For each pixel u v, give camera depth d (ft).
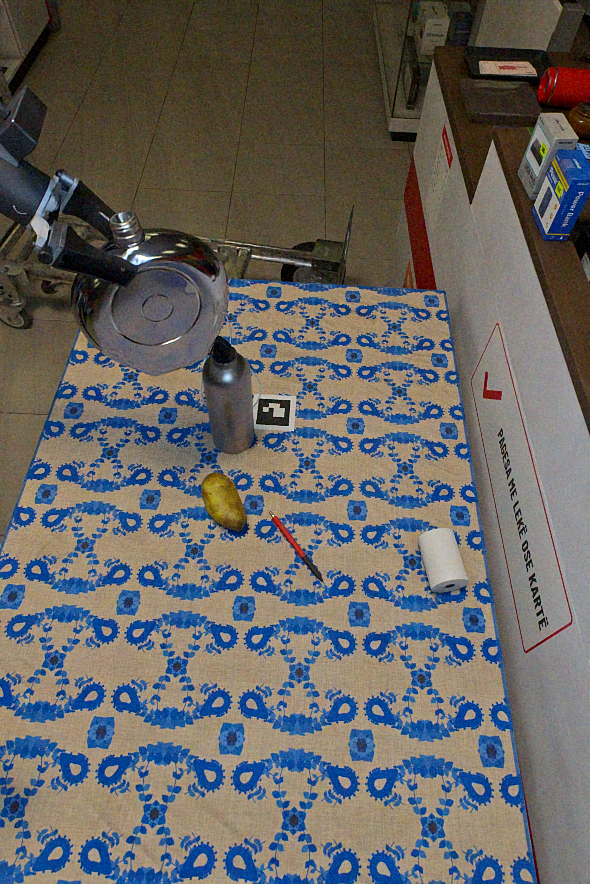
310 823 2.219
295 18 12.727
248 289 3.920
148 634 2.598
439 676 2.543
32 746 2.331
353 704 2.465
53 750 2.325
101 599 2.680
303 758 2.343
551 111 4.397
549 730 2.462
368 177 9.292
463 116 4.302
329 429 3.281
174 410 3.316
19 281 6.577
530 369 2.786
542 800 2.503
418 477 3.122
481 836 2.216
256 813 2.231
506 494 3.028
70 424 3.233
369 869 2.145
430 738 2.402
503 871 2.157
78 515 2.918
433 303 3.911
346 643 2.609
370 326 3.763
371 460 3.173
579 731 2.217
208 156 9.463
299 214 8.663
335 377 3.504
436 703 2.480
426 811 2.256
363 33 12.414
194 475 3.076
